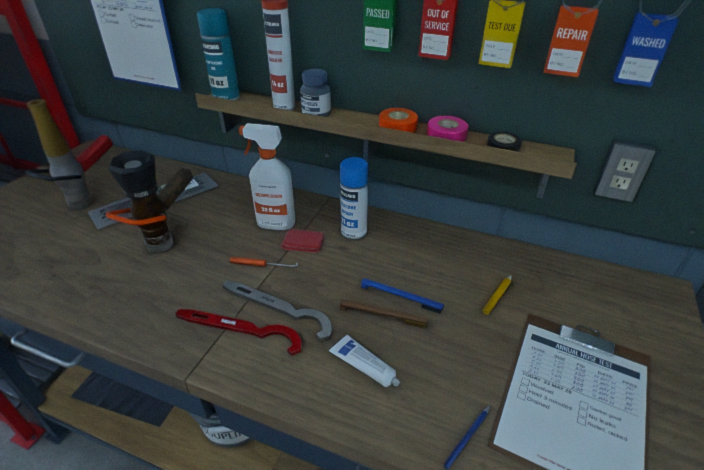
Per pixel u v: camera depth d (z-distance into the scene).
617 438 0.741
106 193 1.290
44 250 1.096
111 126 1.472
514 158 0.898
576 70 0.823
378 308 0.934
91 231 1.155
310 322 0.930
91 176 1.360
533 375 0.832
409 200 1.204
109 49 1.213
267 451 1.425
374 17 0.902
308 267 1.059
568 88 0.882
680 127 0.850
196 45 1.143
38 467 1.574
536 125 0.946
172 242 1.116
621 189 0.935
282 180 1.073
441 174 1.097
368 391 0.808
